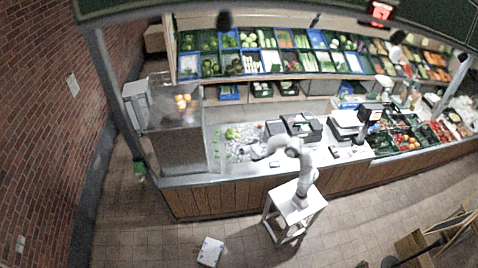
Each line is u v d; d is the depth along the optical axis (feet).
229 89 14.964
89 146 8.514
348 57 14.395
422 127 9.395
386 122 9.338
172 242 7.782
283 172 6.965
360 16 3.259
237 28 13.518
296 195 6.193
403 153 8.351
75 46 7.177
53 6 5.135
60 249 5.182
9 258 2.873
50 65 5.587
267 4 2.993
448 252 6.725
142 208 8.716
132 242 7.591
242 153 6.125
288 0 3.003
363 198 9.294
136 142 4.942
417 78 14.883
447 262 6.387
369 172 8.513
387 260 6.986
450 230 6.827
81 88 7.932
